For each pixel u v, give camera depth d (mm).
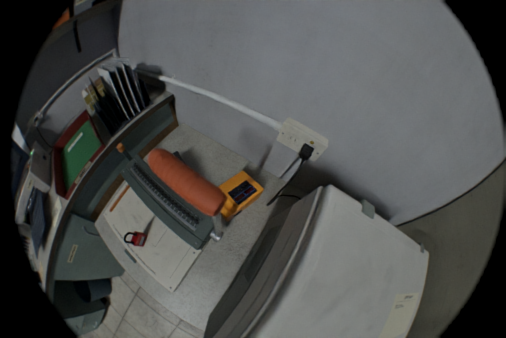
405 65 105
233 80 320
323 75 215
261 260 225
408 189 254
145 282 250
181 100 483
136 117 373
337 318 77
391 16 57
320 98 254
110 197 381
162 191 324
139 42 298
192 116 531
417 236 237
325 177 419
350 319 74
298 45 191
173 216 310
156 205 311
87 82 293
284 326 73
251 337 68
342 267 112
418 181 218
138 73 468
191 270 321
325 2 101
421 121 143
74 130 246
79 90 262
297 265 117
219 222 191
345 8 94
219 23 201
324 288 99
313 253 118
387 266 112
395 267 111
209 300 280
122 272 488
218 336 104
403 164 228
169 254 297
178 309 234
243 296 170
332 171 385
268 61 244
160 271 262
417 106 133
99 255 301
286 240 187
